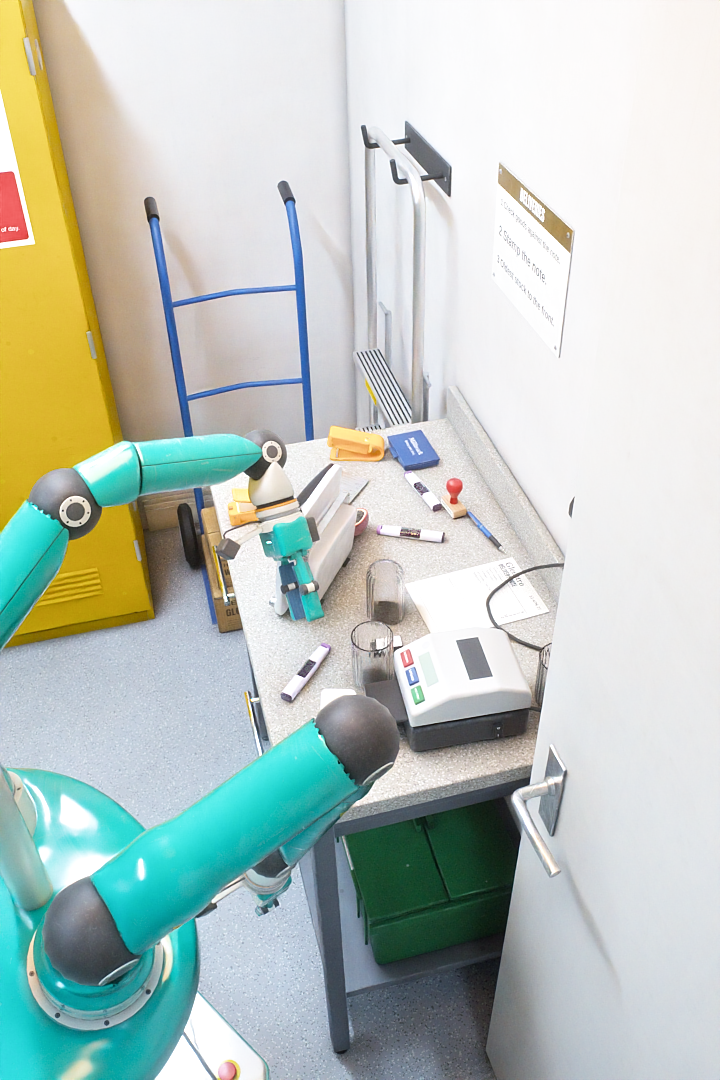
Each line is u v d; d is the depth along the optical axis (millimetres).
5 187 2007
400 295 2370
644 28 712
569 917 1293
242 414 3063
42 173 2010
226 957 2122
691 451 778
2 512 2517
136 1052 1073
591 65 1235
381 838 1868
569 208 1380
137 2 2249
